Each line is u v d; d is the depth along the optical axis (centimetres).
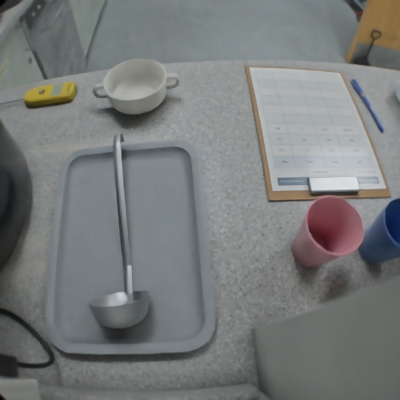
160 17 223.3
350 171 48.0
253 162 49.0
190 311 37.9
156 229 43.1
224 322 37.7
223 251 42.1
